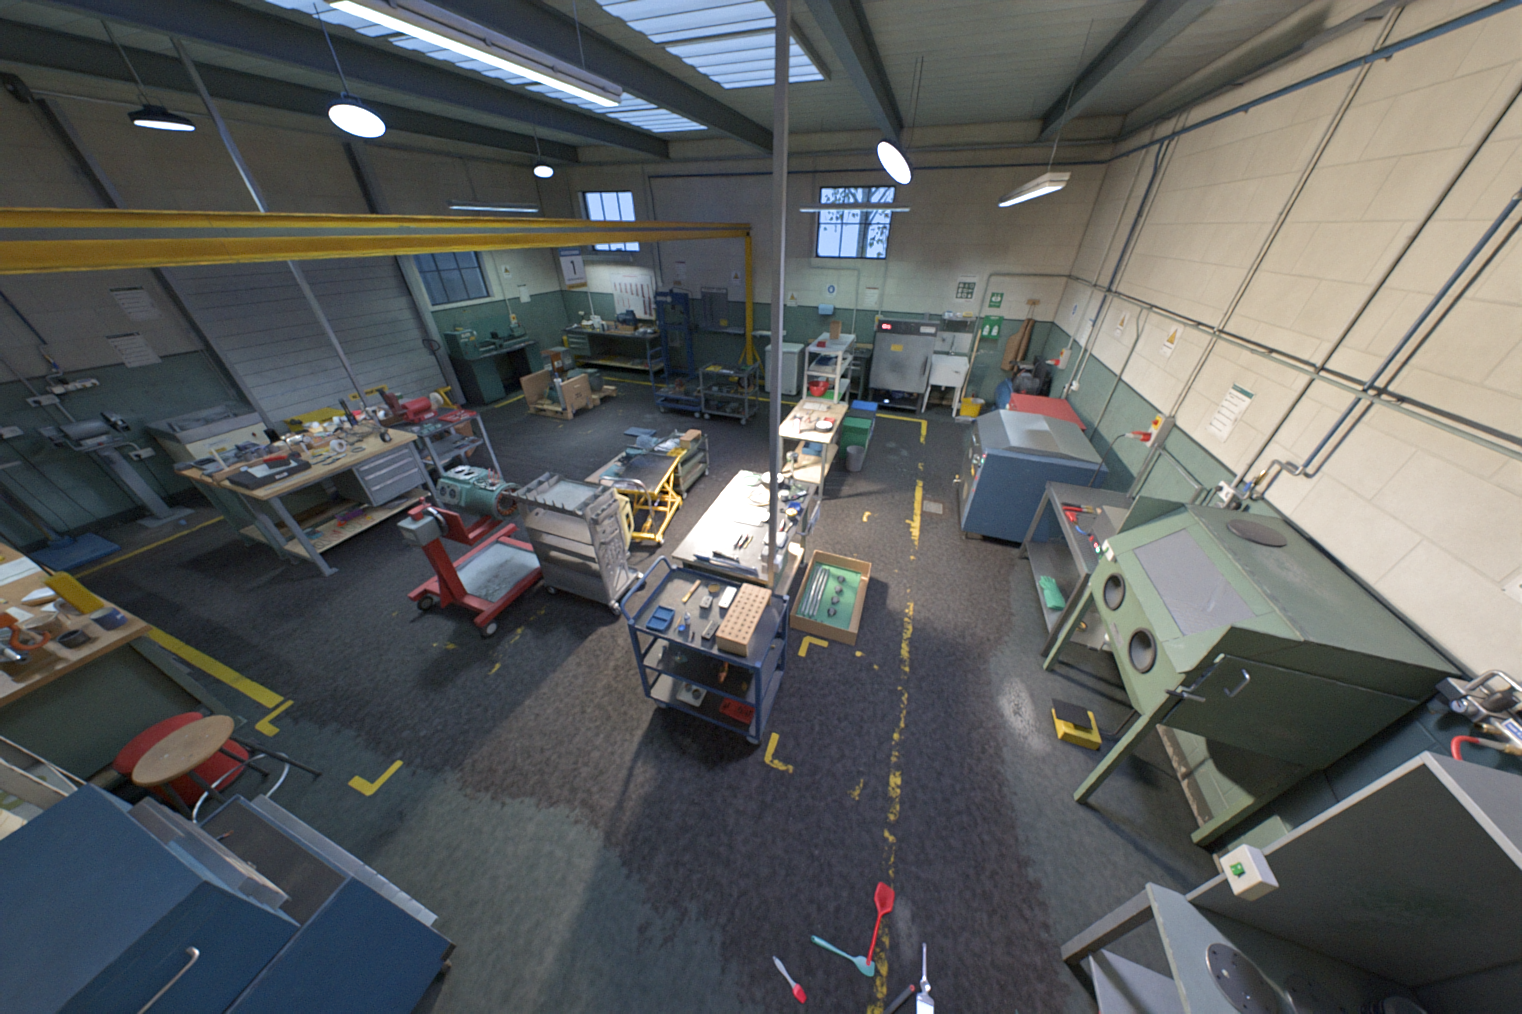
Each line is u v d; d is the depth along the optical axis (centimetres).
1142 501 226.4
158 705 233.8
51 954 89.4
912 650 313.1
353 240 231.3
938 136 575.2
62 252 154.8
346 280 565.5
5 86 344.5
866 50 318.0
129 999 91.9
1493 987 107.9
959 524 446.2
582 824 221.0
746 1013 168.3
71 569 380.1
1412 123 184.8
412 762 245.9
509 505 331.2
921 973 177.6
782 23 125.4
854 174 628.3
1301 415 209.9
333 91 443.1
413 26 159.9
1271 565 179.3
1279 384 225.9
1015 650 313.7
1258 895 115.1
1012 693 284.7
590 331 846.3
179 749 193.9
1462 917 104.2
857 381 782.2
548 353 866.9
